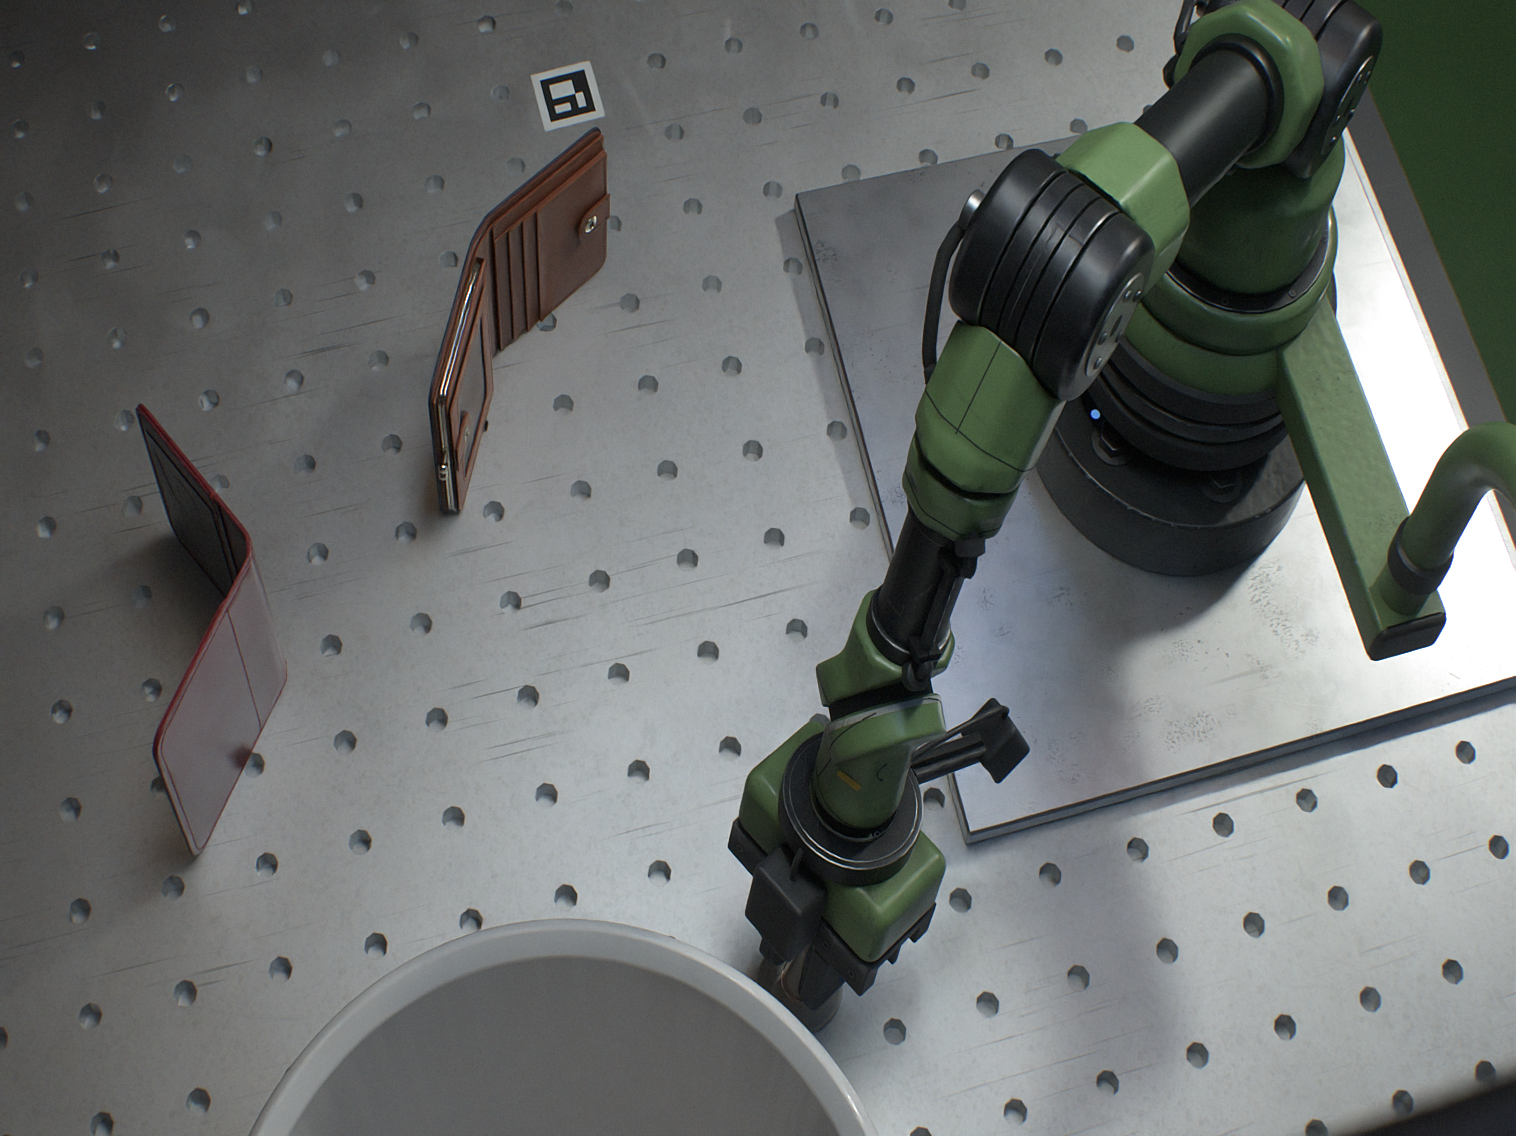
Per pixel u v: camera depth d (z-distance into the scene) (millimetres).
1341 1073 1101
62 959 1097
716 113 1349
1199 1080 1097
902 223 1302
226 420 1239
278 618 1186
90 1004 1089
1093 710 1169
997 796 1146
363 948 1108
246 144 1324
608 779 1155
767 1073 847
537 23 1374
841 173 1333
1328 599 1205
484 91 1349
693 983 835
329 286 1281
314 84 1346
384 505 1219
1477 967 1128
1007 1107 1099
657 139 1338
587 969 846
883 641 911
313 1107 815
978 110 1359
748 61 1368
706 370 1267
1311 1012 1114
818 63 1370
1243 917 1136
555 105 1346
